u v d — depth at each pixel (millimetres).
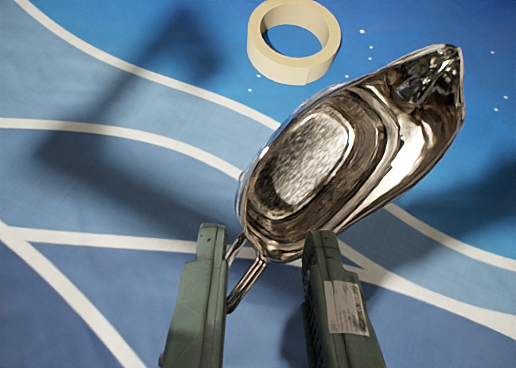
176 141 356
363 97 181
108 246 308
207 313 116
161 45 402
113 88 374
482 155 377
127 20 412
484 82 416
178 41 407
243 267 310
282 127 168
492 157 377
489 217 349
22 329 279
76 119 356
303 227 206
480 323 309
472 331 305
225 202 334
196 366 102
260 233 194
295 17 423
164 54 398
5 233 307
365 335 113
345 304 121
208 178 342
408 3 459
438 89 145
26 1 408
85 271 299
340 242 327
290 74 383
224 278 128
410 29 442
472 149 379
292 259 169
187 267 129
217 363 104
